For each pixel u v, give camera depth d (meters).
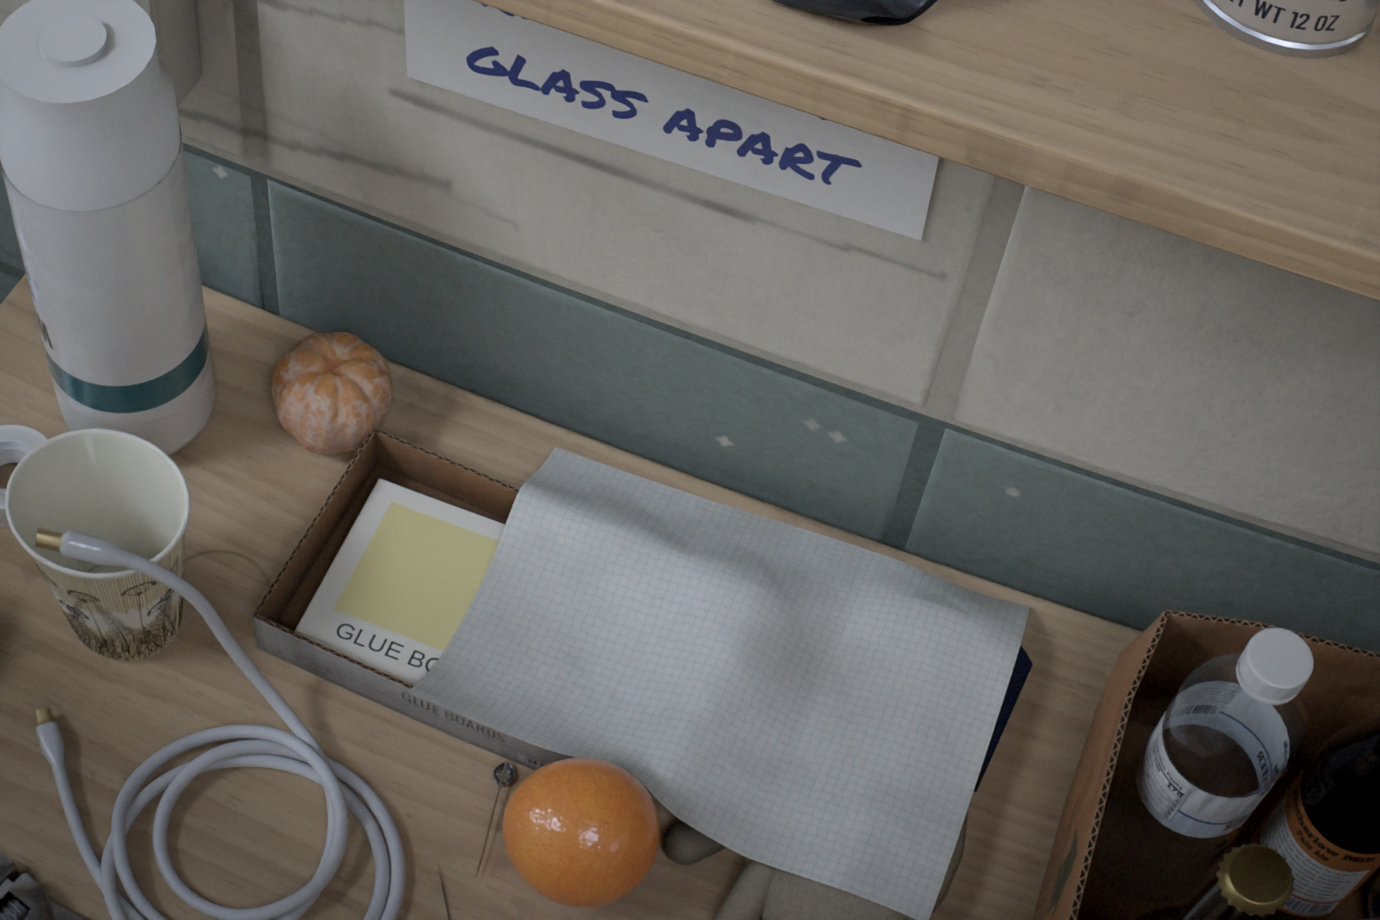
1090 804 0.828
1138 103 0.564
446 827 0.882
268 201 1.073
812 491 1.062
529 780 0.851
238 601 0.962
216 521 0.997
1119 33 0.587
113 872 0.823
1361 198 0.545
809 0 0.574
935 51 0.571
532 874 0.827
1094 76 0.571
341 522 1.004
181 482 0.890
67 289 0.904
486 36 0.922
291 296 1.119
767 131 0.896
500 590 0.970
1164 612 0.892
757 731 0.916
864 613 0.984
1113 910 0.881
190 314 0.964
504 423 1.072
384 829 0.871
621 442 1.094
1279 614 0.994
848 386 0.996
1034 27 0.585
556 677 0.936
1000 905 0.883
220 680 0.925
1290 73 0.583
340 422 1.008
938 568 1.033
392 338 1.108
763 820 0.882
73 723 0.892
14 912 0.796
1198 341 0.888
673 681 0.931
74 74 0.841
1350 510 0.925
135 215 0.882
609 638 0.955
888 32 0.575
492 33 0.920
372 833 0.867
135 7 0.879
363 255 1.068
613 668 0.943
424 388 1.083
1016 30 0.583
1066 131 0.552
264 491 1.016
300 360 1.018
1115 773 0.941
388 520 0.994
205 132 1.053
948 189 0.883
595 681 0.937
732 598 0.963
